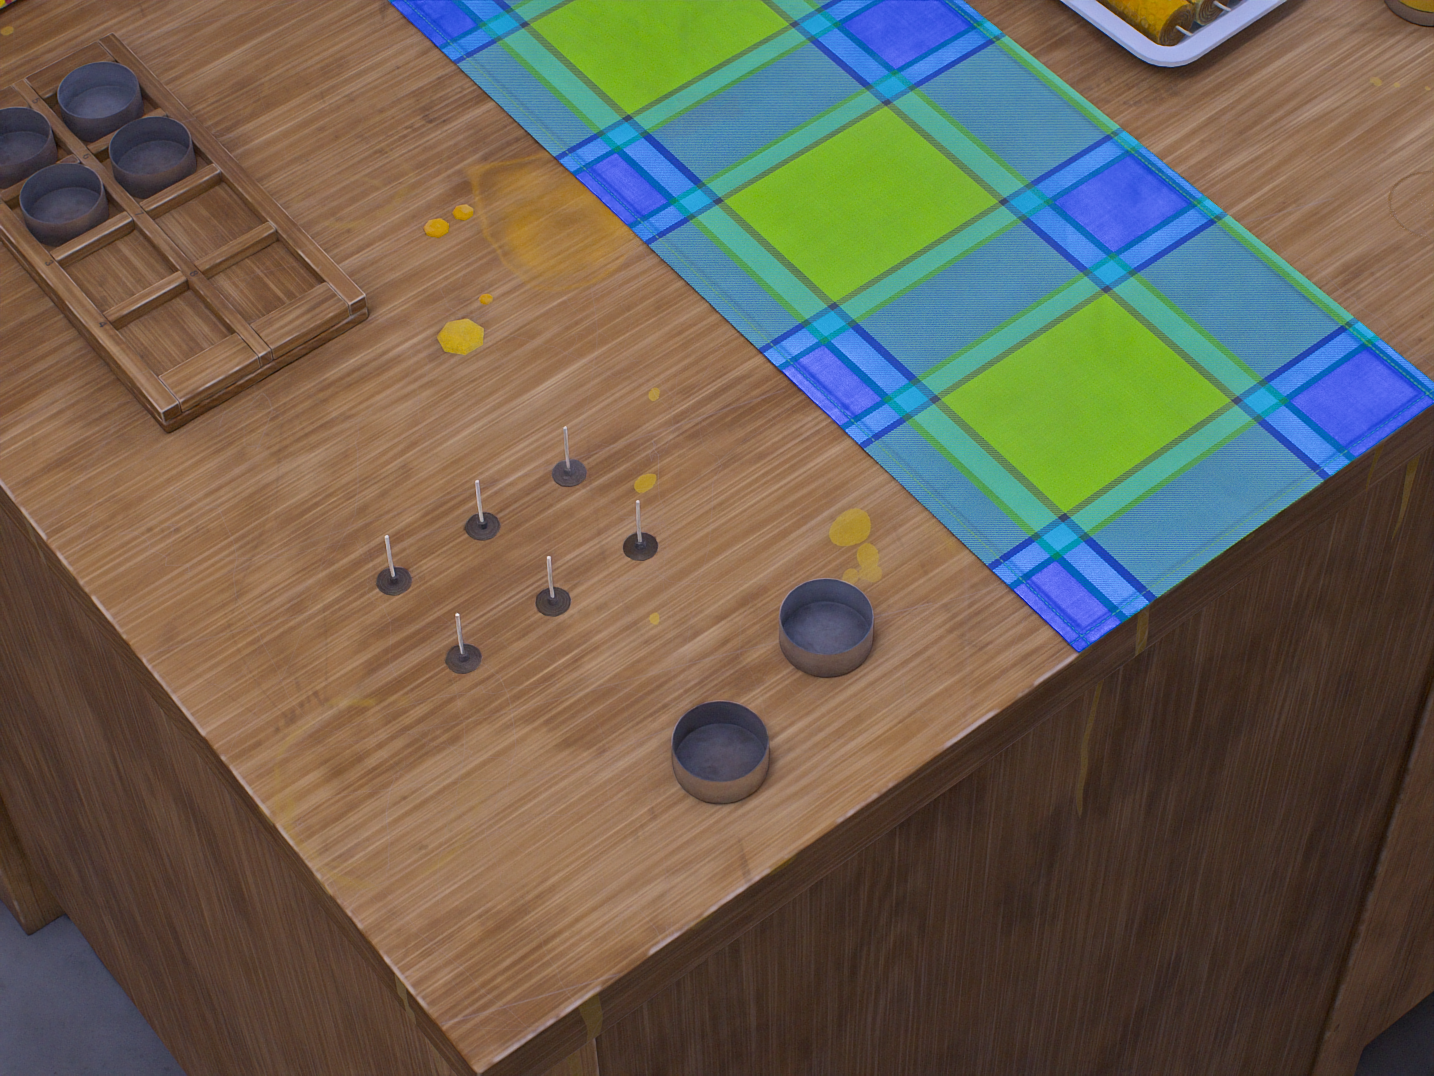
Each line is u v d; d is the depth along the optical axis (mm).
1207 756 1376
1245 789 1439
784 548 1212
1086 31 1396
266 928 1406
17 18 1418
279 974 1442
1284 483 1226
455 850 1127
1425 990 1921
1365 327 1278
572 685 1173
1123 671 1244
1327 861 1601
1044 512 1219
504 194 1338
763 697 1168
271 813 1139
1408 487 1323
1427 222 1317
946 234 1316
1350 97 1366
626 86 1378
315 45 1401
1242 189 1331
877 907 1236
